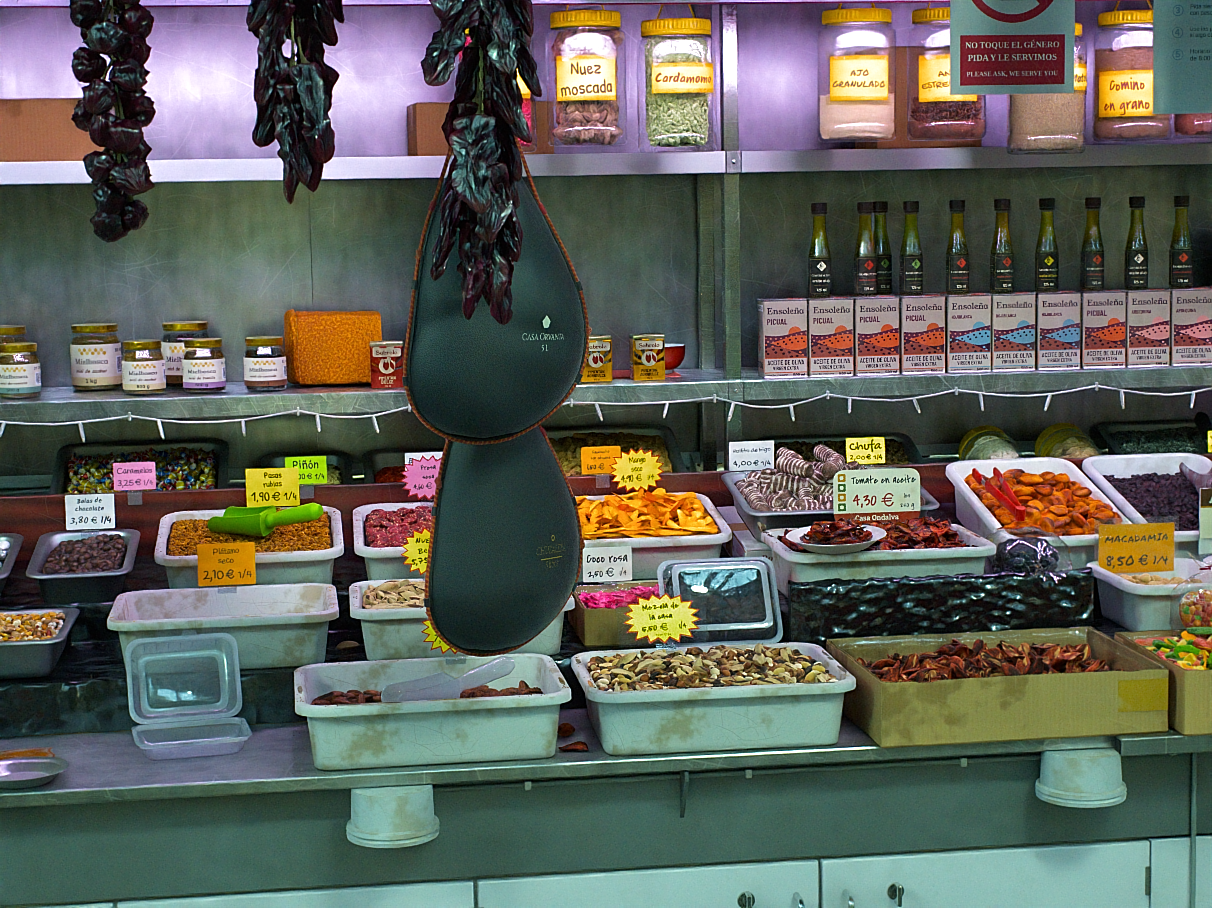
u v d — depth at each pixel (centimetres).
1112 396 454.1
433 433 435.6
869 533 352.7
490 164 260.4
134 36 254.8
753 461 405.4
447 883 319.2
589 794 320.6
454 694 334.8
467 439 282.7
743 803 324.0
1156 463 414.3
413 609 342.6
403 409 401.7
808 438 440.3
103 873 312.1
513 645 298.6
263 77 256.0
